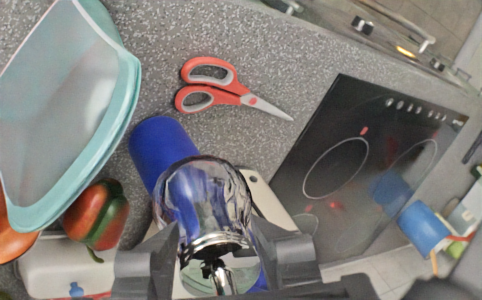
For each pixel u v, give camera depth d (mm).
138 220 615
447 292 85
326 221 922
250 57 514
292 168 710
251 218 278
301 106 623
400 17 896
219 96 516
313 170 748
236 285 253
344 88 636
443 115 885
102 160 270
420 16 2129
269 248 227
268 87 564
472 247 85
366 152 804
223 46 483
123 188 555
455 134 1001
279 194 745
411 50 965
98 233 483
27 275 494
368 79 662
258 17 478
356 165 818
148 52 439
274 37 510
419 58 908
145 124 484
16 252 437
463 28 2436
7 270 542
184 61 470
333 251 1075
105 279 573
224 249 256
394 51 744
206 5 435
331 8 812
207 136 569
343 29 633
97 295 679
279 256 208
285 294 188
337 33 628
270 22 491
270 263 251
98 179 522
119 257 209
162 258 233
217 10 446
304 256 209
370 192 941
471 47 2520
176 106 498
